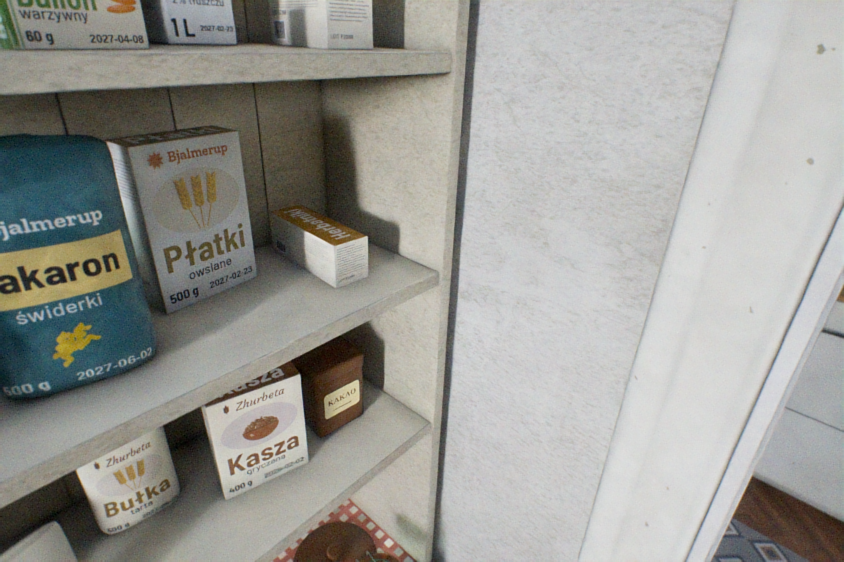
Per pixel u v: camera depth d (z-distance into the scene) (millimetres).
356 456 747
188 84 361
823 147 394
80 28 337
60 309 401
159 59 341
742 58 400
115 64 322
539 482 760
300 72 426
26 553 459
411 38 597
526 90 570
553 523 768
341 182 781
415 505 940
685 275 484
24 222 367
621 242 550
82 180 388
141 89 561
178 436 751
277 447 685
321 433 772
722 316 486
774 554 1972
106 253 410
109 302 425
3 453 376
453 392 835
